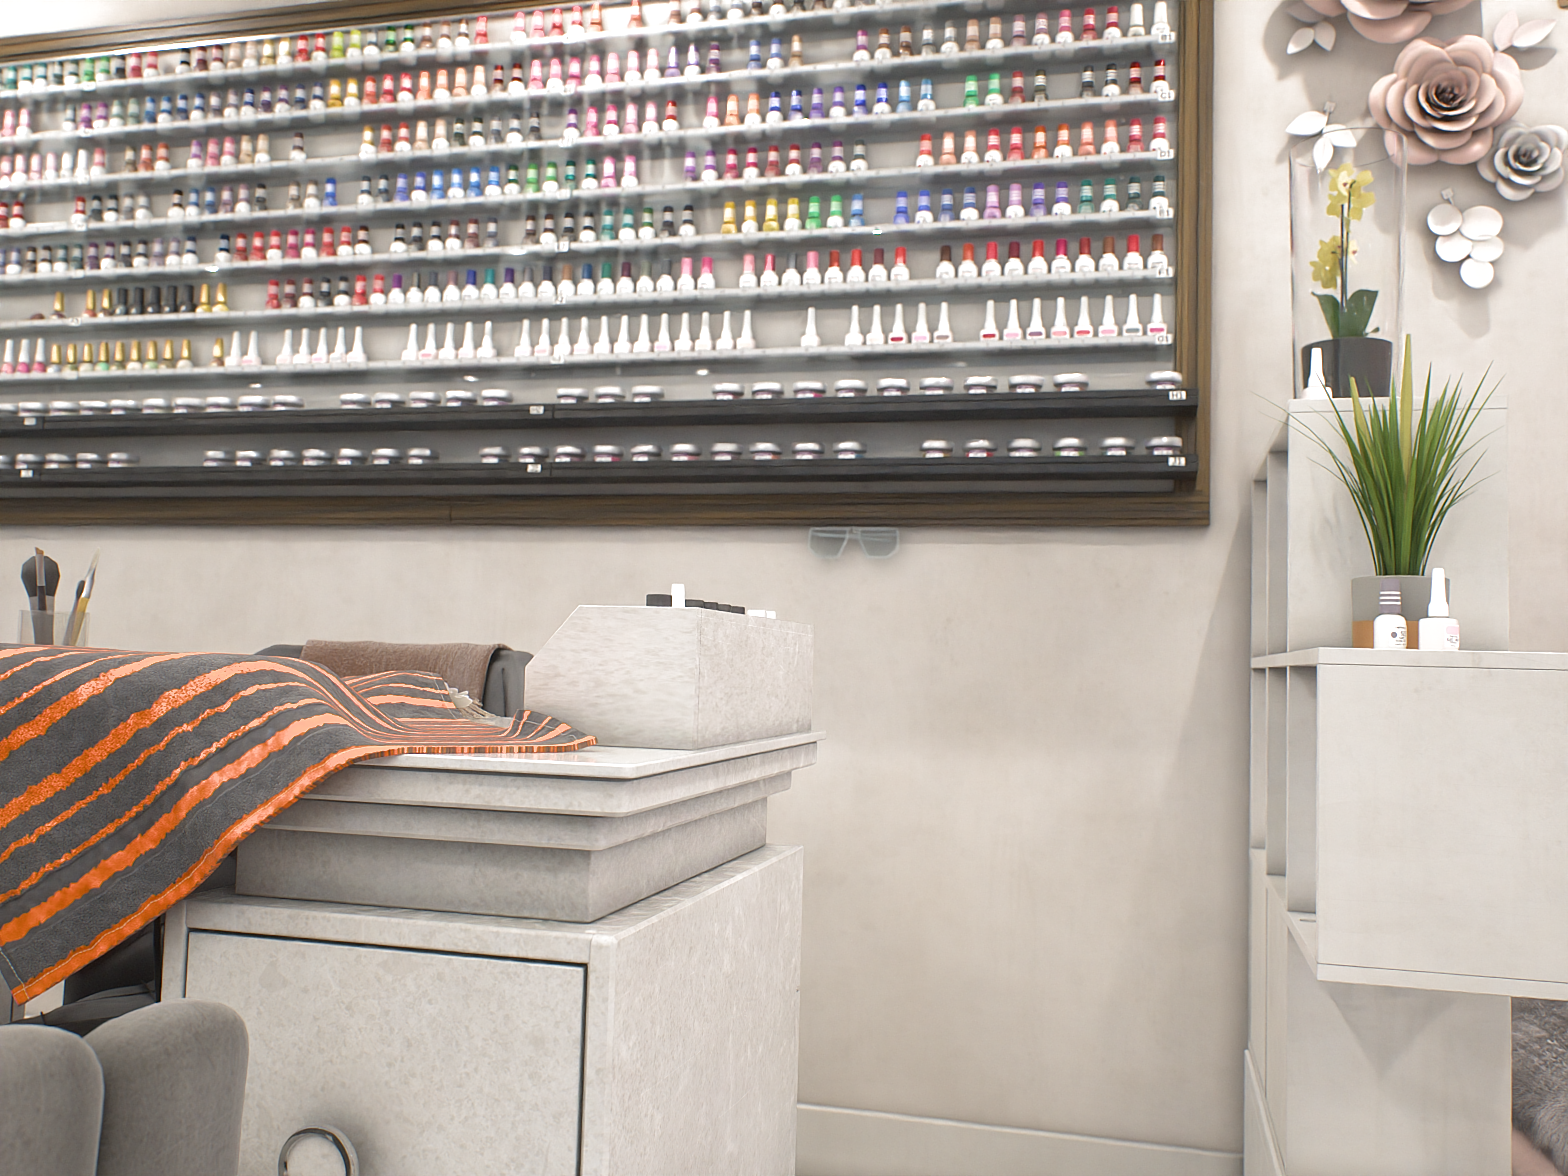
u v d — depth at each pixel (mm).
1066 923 2123
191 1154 698
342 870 914
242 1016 890
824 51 2315
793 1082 1252
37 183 2663
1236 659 2085
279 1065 881
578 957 834
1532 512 1993
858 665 2235
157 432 2556
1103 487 2146
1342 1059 1464
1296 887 1488
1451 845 1198
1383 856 1211
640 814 901
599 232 2400
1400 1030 1452
